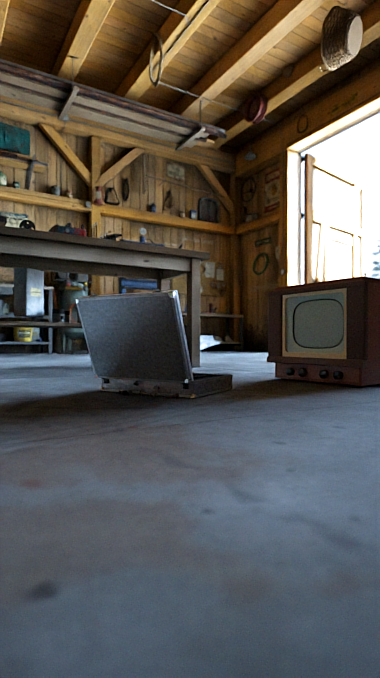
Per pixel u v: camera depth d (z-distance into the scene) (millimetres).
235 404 1243
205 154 7195
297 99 6202
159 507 477
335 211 7233
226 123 6686
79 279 5919
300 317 1959
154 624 281
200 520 443
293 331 2002
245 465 638
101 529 421
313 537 405
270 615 290
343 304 1767
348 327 1708
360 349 1665
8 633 272
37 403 1252
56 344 6120
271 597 311
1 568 349
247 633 272
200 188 7384
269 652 256
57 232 2580
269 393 1503
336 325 1804
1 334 5338
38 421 977
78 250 2508
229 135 6800
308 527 427
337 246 7277
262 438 814
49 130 5952
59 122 5942
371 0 4392
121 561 361
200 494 518
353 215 7632
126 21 4691
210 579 334
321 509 473
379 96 5052
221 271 7579
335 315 1807
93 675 238
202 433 856
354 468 624
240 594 314
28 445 755
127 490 531
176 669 243
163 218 6857
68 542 394
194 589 320
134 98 5765
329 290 1797
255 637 269
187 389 1386
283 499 502
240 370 2645
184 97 6068
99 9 4214
